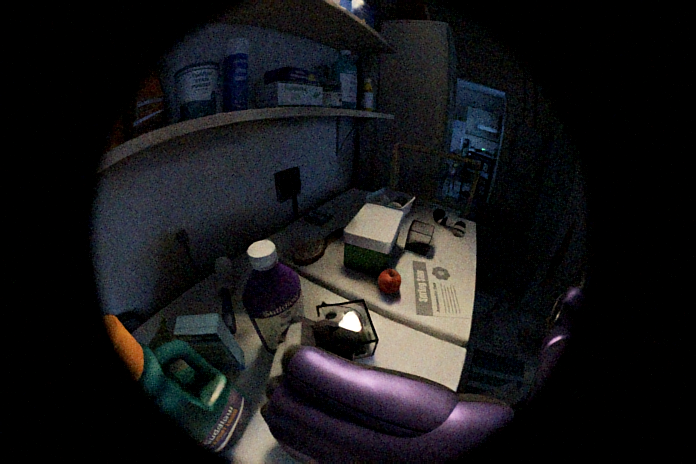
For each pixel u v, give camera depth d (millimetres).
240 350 331
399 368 341
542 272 1235
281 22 400
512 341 1190
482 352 1177
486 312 1512
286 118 700
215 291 485
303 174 897
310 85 485
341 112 548
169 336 320
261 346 371
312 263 608
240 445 180
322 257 634
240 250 716
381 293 515
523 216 1884
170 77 280
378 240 505
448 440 54
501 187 1924
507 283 1324
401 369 338
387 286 482
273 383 122
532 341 1115
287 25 432
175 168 417
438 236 754
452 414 67
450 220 817
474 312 1532
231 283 463
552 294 1202
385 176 1356
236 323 411
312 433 86
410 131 1126
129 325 333
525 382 812
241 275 547
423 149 881
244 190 657
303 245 619
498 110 4141
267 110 344
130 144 150
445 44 720
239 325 408
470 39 1246
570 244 964
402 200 874
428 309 464
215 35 308
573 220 893
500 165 1831
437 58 803
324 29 496
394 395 85
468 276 561
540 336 261
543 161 1455
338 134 1015
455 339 395
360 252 549
